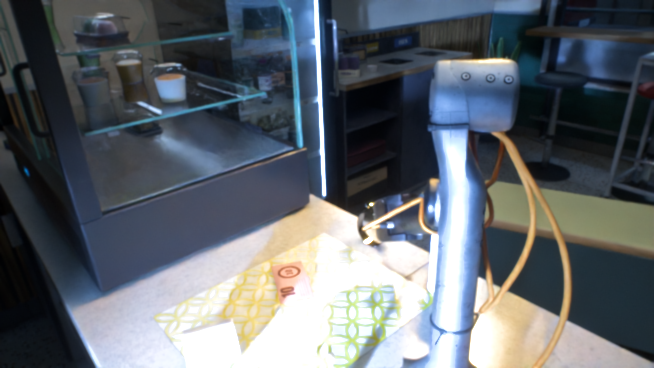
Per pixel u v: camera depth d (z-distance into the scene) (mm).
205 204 994
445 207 456
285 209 1156
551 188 3341
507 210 1986
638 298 1780
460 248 457
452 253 462
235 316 838
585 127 3727
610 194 3220
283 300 870
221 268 979
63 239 1116
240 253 1028
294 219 1159
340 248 1028
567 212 1944
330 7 2152
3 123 1424
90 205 832
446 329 490
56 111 751
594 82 3835
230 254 1026
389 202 821
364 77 2678
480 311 511
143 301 889
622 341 1879
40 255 1055
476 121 413
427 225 685
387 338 774
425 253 998
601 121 3777
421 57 3186
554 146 4090
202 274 962
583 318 1920
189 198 964
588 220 1880
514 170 3656
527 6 3945
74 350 1830
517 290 2013
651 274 1722
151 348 776
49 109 743
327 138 2405
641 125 3566
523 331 776
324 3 2122
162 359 752
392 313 828
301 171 1153
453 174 438
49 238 1123
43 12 699
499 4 4124
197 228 999
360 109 3069
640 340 1842
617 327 1866
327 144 2421
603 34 3278
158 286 931
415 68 2878
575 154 3903
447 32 3834
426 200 604
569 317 1948
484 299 854
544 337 762
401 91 2896
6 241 2106
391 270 948
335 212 1184
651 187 3255
